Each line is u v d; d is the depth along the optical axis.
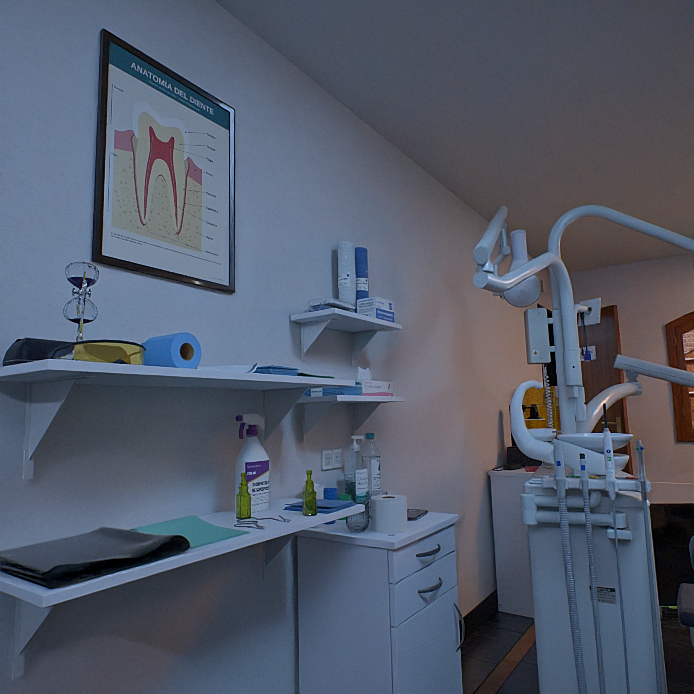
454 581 1.770
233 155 1.611
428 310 2.682
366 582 1.510
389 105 2.212
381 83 2.063
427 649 1.574
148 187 1.357
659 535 2.946
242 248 1.627
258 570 1.552
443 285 2.869
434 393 2.646
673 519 2.946
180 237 1.426
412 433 2.415
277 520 1.286
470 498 2.890
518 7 1.692
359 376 1.912
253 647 1.507
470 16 1.725
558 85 2.105
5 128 1.092
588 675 1.551
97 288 1.224
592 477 1.559
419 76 2.026
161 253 1.370
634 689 1.498
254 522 1.216
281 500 1.601
